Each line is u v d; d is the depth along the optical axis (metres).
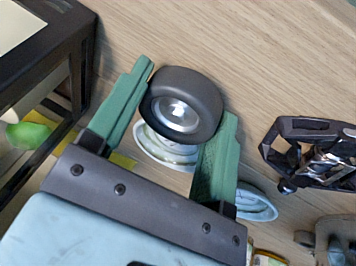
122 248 0.073
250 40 0.127
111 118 0.103
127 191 0.083
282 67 0.132
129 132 0.287
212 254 0.089
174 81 0.125
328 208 0.238
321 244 0.240
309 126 0.154
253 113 0.172
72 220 0.069
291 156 0.168
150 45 0.160
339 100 0.134
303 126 0.156
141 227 0.080
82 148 0.081
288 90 0.143
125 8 0.144
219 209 0.112
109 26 0.161
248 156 0.221
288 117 0.156
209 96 0.129
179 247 0.084
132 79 0.120
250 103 0.165
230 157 0.133
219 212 0.111
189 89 0.123
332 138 0.138
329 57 0.117
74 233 0.068
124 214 0.079
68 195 0.072
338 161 0.148
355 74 0.119
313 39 0.113
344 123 0.141
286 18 0.111
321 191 0.218
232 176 0.127
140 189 0.086
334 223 0.236
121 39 0.166
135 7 0.140
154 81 0.131
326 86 0.130
